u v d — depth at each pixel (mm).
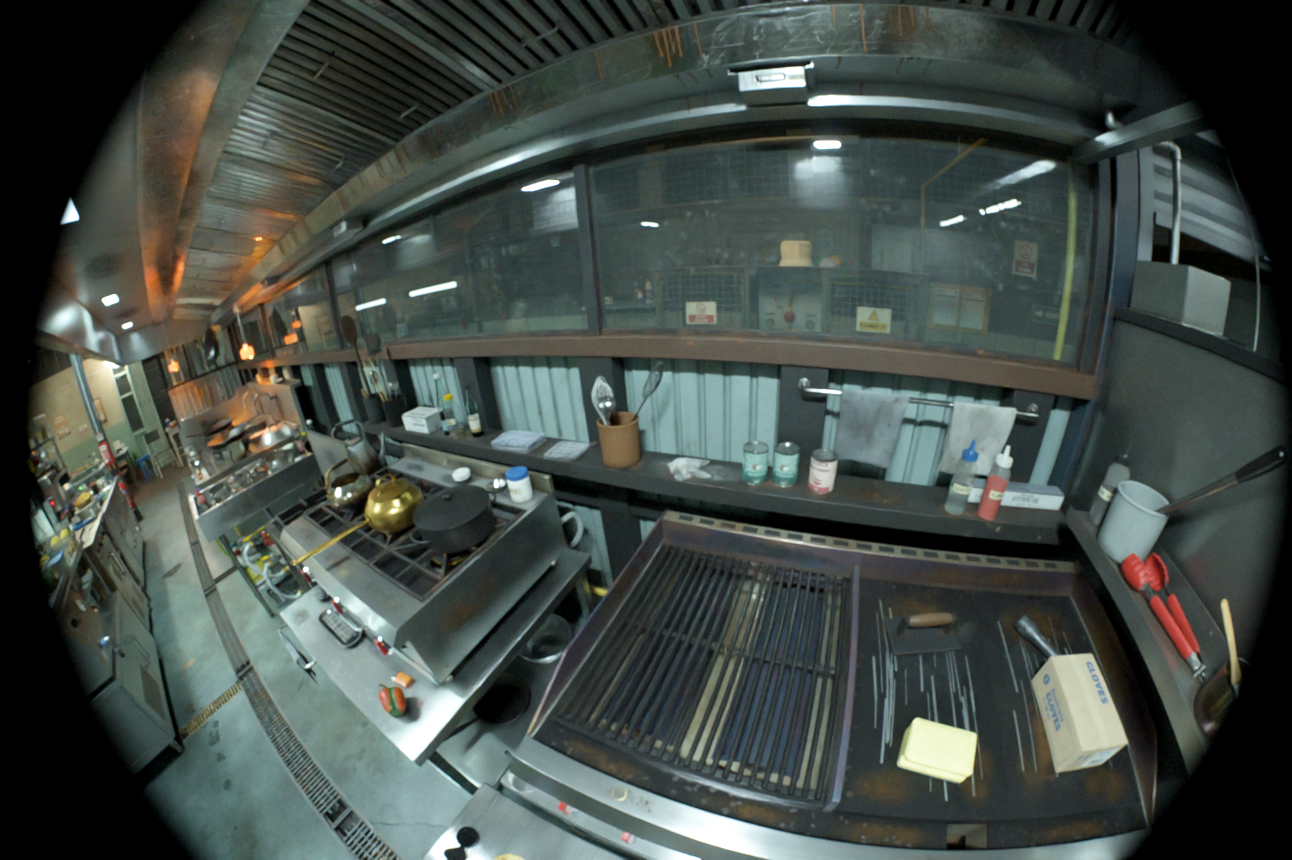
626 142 997
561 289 4054
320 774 941
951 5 353
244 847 491
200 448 2751
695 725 725
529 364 1582
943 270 2582
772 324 3153
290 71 479
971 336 2678
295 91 555
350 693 828
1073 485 816
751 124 860
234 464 2045
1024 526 787
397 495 1089
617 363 1361
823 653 859
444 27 521
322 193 1154
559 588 1298
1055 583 678
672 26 579
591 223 1178
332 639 1002
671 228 3350
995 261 2352
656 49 627
